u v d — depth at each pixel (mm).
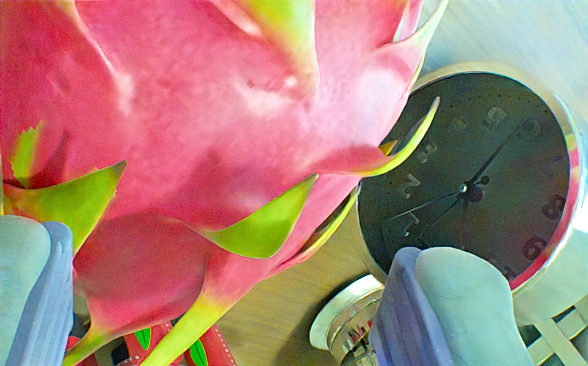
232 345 313
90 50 104
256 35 105
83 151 110
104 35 106
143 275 126
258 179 117
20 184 120
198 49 106
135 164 111
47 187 112
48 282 71
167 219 114
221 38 106
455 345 73
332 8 113
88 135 109
